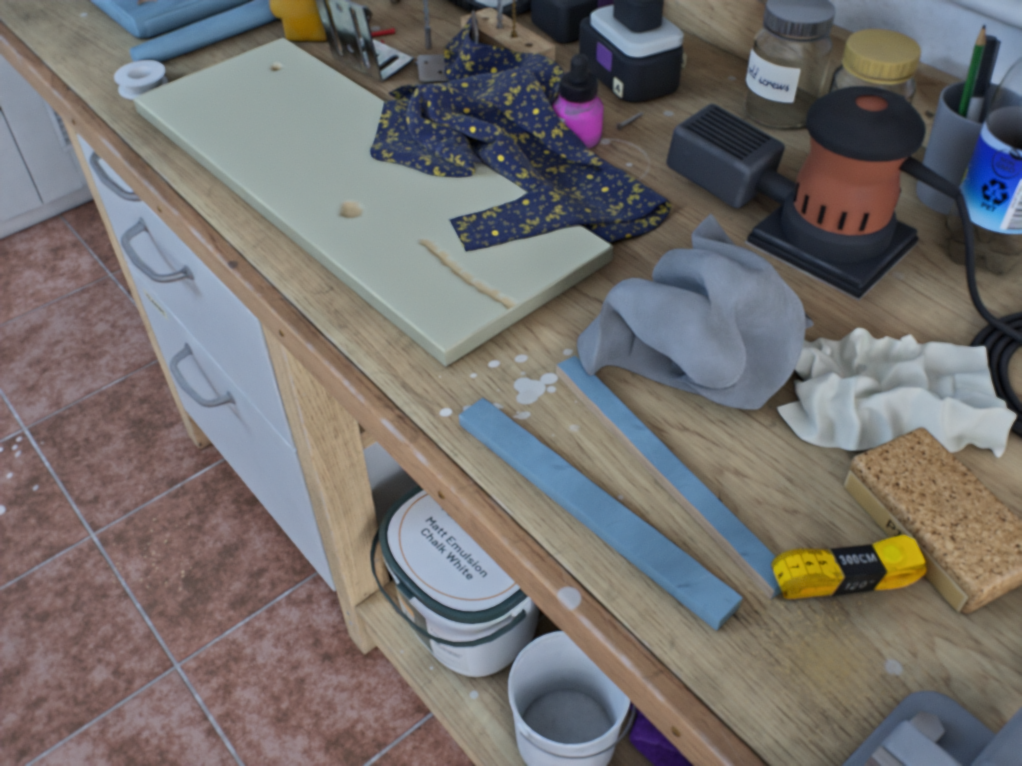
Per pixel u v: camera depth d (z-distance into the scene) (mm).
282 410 1147
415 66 1040
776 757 519
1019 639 564
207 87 982
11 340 2022
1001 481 644
